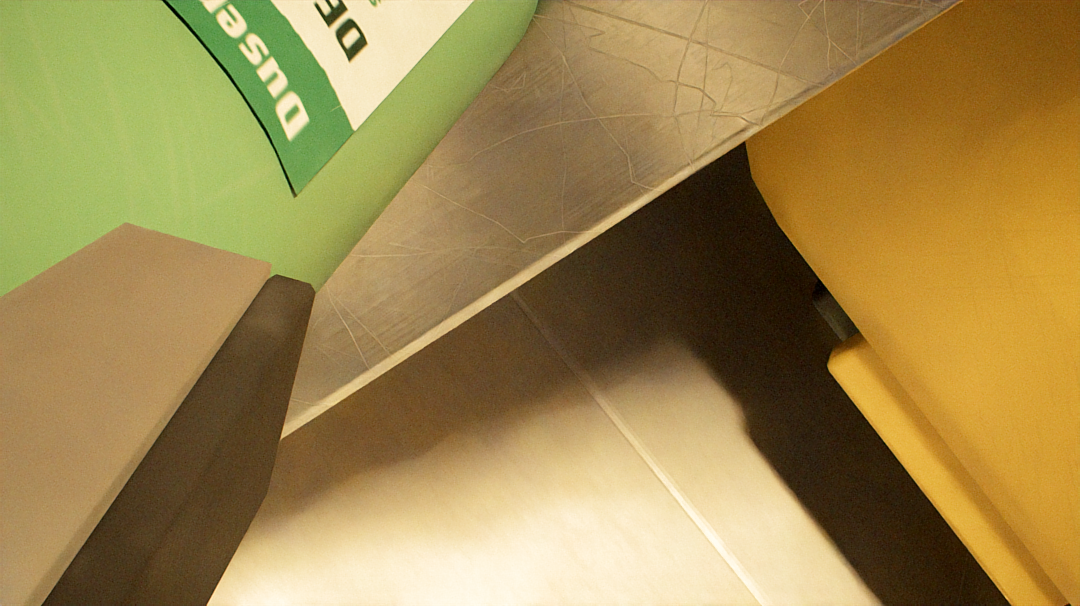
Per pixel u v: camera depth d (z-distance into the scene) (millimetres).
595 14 347
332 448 579
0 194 215
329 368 389
